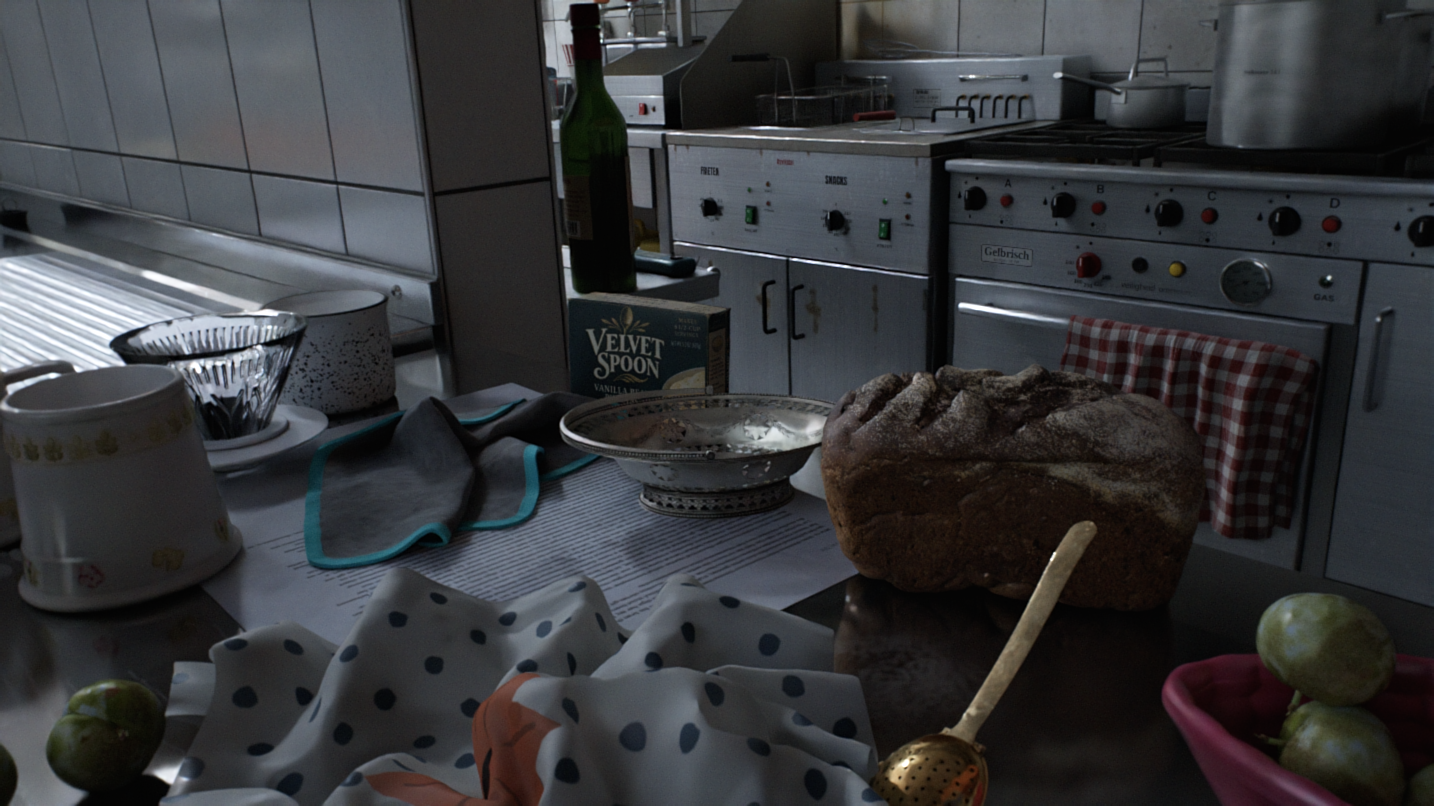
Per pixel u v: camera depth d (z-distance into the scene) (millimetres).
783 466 626
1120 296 2151
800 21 3124
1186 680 362
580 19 1175
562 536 614
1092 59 2770
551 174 1107
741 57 2697
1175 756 414
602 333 758
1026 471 493
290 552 609
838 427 522
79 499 541
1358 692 335
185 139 1368
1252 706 370
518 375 919
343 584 570
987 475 496
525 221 1095
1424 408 1831
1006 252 2291
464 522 631
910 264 2418
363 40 1026
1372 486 1915
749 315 2801
